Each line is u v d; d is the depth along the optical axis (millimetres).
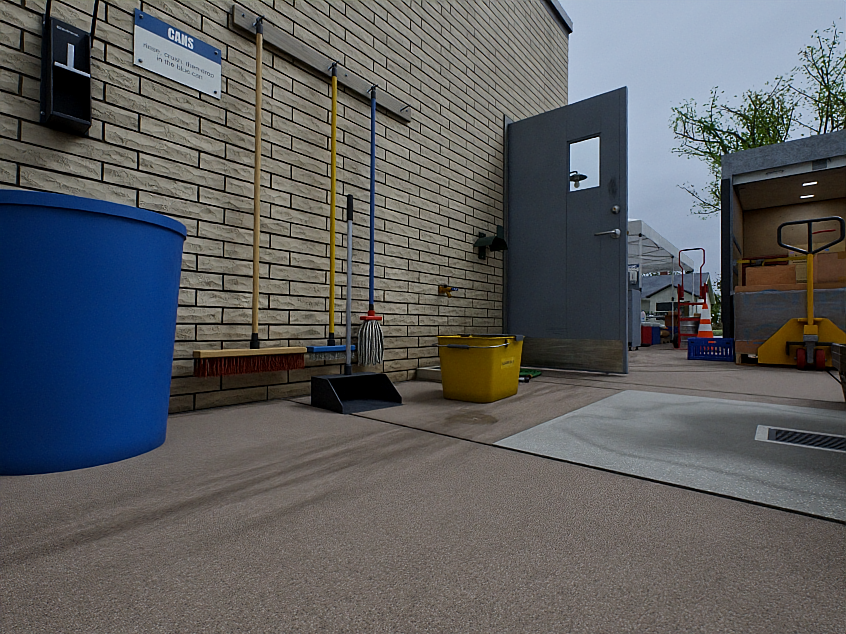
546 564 598
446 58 2874
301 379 1989
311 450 1129
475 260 3135
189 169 1617
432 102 2754
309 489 862
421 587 543
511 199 3470
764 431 1368
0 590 529
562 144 3209
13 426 920
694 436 1297
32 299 917
